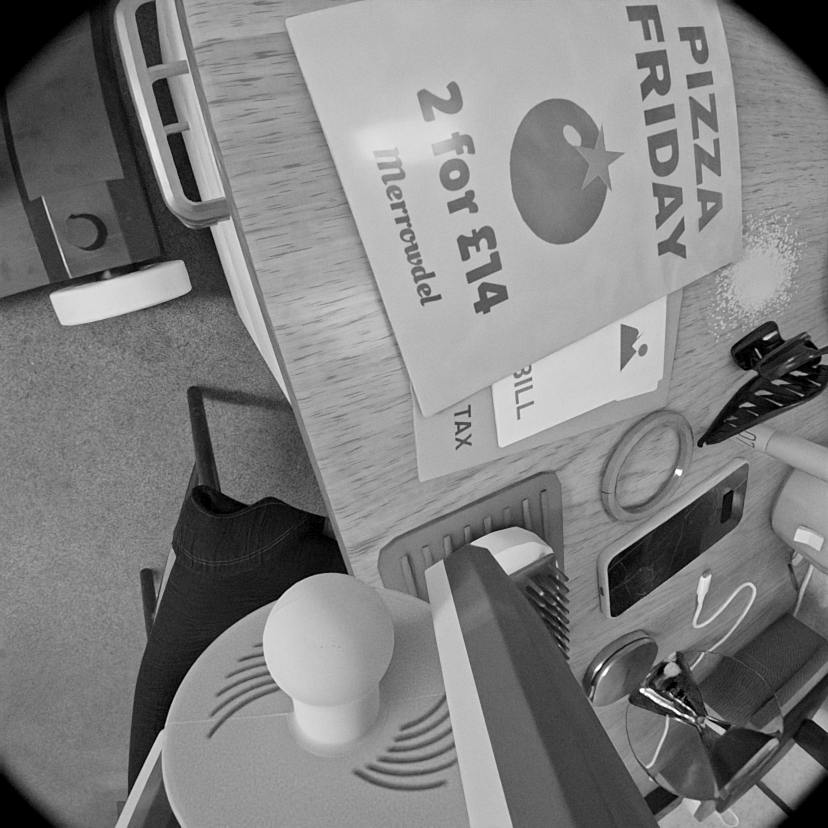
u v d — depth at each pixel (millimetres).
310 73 133
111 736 1078
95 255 551
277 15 127
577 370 227
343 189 157
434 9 139
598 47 166
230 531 469
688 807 619
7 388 728
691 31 178
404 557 226
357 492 206
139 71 163
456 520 232
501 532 236
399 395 196
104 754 1089
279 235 154
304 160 148
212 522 460
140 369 813
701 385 282
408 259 169
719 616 444
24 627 885
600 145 183
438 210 167
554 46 159
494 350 200
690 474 314
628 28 167
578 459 258
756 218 248
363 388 188
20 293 687
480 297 187
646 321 234
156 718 489
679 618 400
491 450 226
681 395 276
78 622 934
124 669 1023
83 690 998
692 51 183
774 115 226
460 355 194
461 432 215
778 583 491
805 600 584
